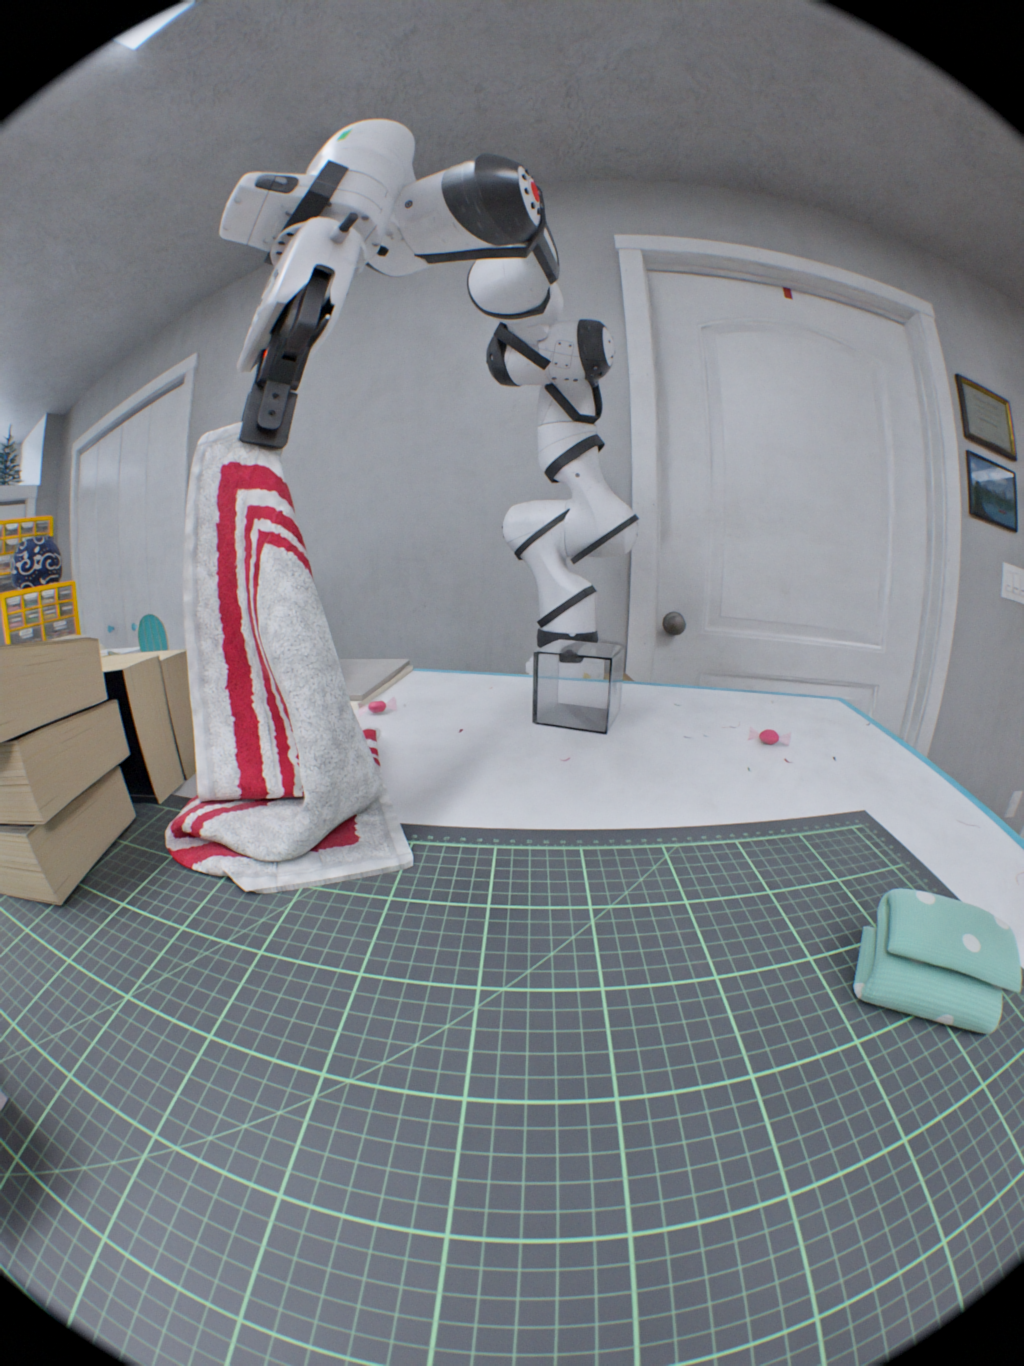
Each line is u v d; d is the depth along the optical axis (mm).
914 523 860
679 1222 53
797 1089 87
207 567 225
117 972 120
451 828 264
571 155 582
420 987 149
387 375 1047
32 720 139
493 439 1047
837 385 810
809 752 364
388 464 1130
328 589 1288
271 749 255
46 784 144
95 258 487
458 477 1099
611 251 786
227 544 222
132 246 543
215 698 241
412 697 542
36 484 1396
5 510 1239
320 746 205
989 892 138
